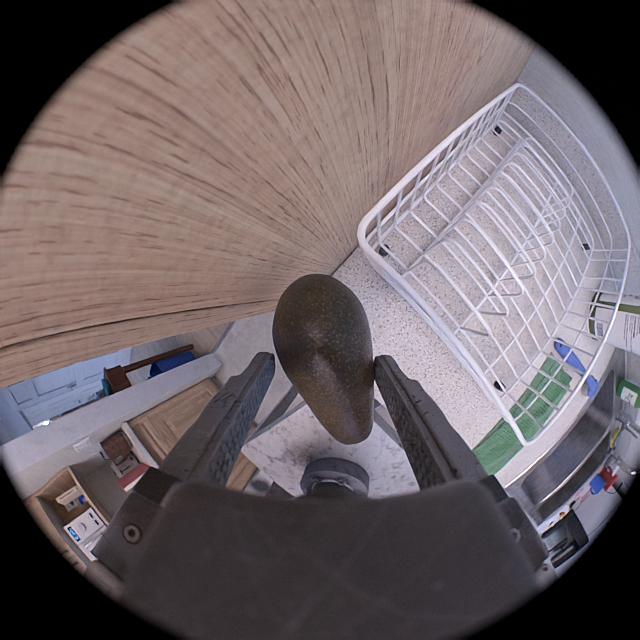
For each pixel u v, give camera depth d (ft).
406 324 0.848
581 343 0.549
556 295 0.602
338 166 0.268
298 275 0.564
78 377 3.690
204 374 4.288
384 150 0.311
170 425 2.940
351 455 1.276
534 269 0.409
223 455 0.166
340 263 0.872
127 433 2.039
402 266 0.750
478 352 0.711
